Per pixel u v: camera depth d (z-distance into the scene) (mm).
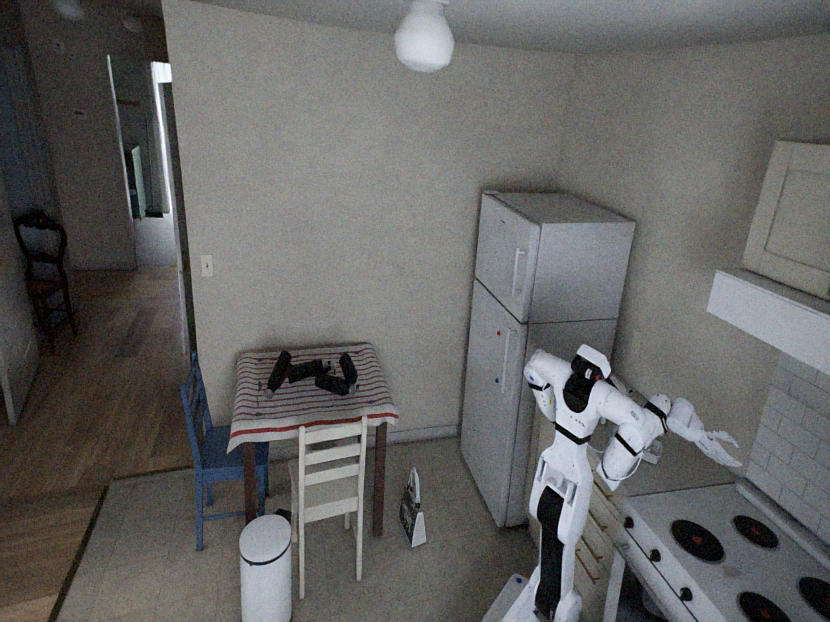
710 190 2592
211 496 3426
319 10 2288
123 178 6523
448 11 1794
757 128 2369
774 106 2300
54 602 2850
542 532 2231
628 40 2459
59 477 3605
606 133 3328
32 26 5926
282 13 2733
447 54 1507
